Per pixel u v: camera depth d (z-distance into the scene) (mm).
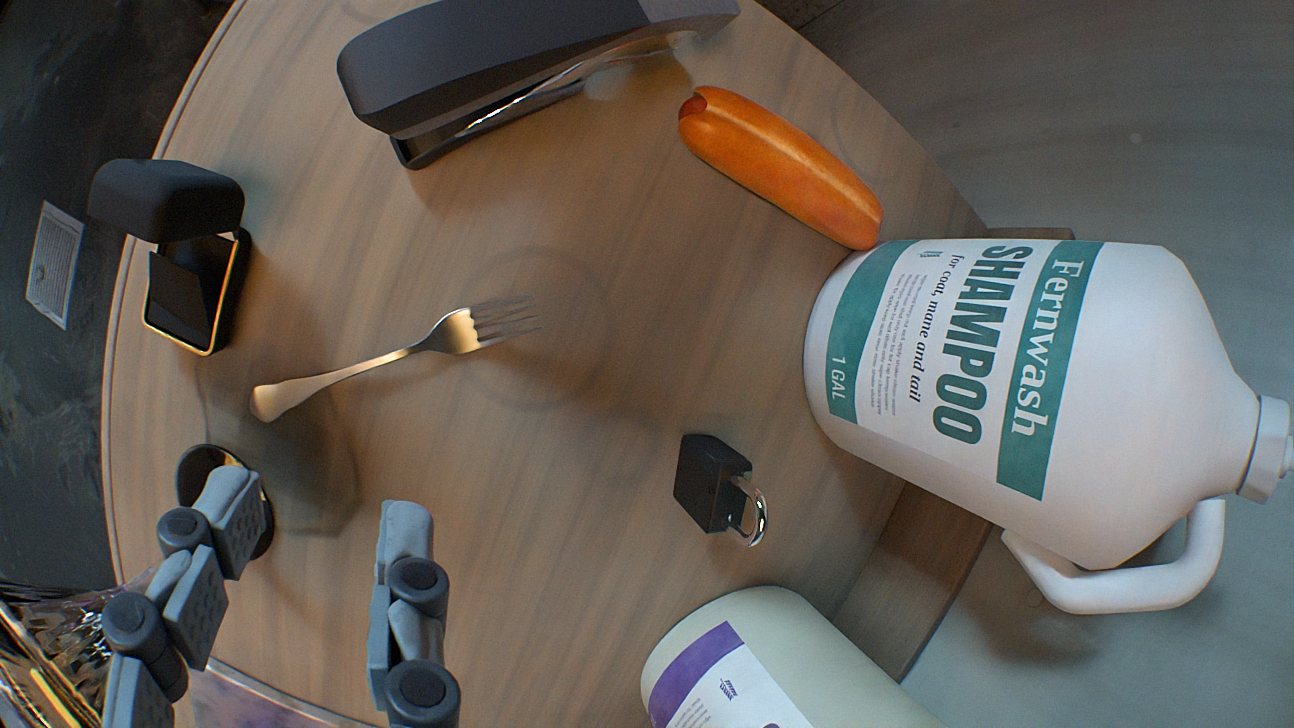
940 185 302
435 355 200
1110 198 232
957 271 180
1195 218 153
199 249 133
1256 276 101
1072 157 271
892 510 346
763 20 224
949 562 276
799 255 262
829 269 272
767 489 286
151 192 76
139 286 125
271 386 167
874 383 213
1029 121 320
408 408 199
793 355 273
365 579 202
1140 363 90
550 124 198
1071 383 115
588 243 217
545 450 228
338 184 166
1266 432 52
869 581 334
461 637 229
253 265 156
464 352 203
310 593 190
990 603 246
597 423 236
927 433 184
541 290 213
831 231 243
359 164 168
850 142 262
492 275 203
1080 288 119
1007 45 350
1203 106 127
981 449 155
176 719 139
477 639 233
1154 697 97
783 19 928
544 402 224
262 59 132
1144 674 113
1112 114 225
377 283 183
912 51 520
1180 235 168
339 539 194
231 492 65
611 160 212
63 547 475
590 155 208
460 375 206
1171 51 144
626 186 218
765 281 257
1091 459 105
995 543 264
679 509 264
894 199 285
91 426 573
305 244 166
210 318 142
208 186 104
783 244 257
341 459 189
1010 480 143
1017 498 142
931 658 266
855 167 267
